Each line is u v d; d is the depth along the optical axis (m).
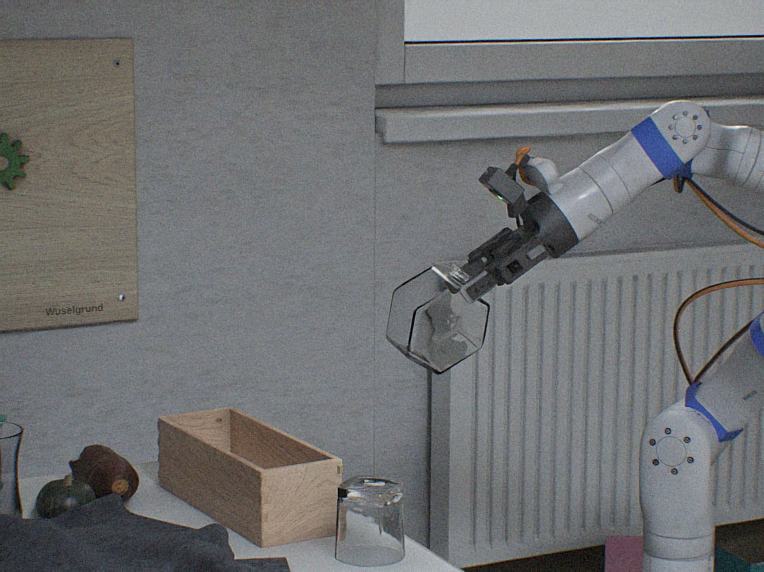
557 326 3.273
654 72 3.521
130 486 2.291
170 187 2.997
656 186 3.435
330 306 3.165
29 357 2.935
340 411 3.207
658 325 3.367
